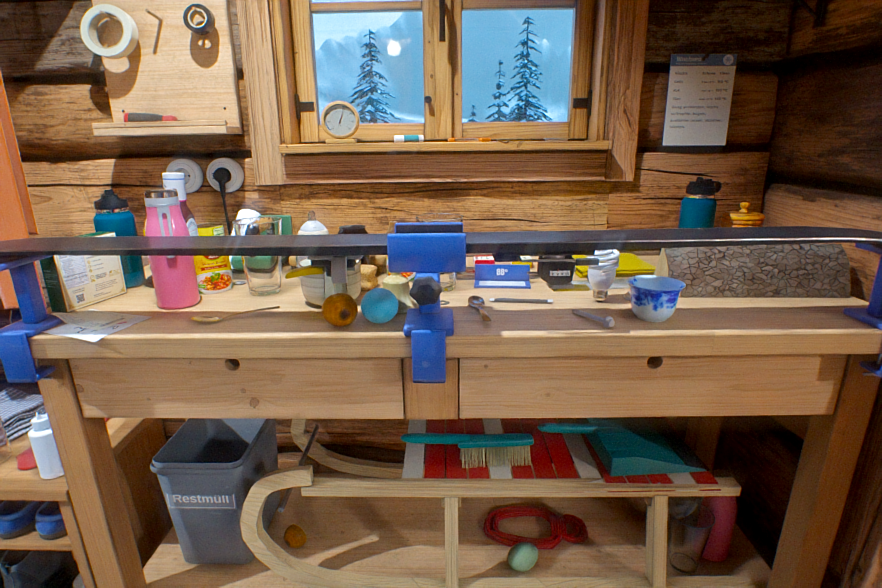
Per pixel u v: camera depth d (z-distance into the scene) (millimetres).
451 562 1030
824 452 887
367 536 1228
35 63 1162
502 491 1019
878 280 787
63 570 1325
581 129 1258
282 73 1162
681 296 936
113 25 1116
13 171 1072
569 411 866
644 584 1040
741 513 1343
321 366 846
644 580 1050
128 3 1102
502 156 1200
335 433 1458
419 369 772
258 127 1183
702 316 836
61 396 864
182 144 1224
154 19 1111
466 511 1310
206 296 978
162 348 780
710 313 849
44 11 1131
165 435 1447
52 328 814
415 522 1273
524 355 776
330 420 1443
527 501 1343
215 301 946
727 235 752
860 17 942
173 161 1209
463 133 1265
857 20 949
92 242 787
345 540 1216
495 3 1180
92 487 920
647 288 783
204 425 1287
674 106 1166
